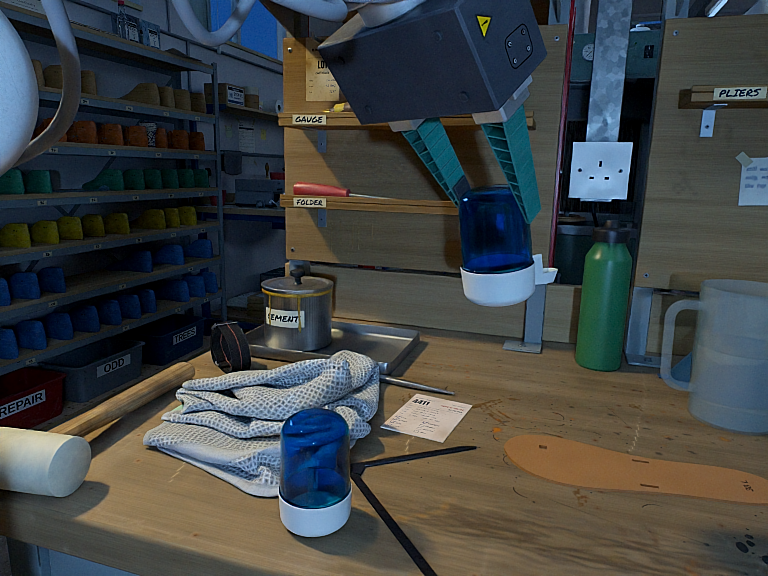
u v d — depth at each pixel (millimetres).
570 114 2893
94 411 566
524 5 315
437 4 298
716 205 788
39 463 449
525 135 366
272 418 580
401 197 927
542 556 413
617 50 842
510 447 569
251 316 3486
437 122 413
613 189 849
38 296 2114
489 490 496
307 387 595
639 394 723
